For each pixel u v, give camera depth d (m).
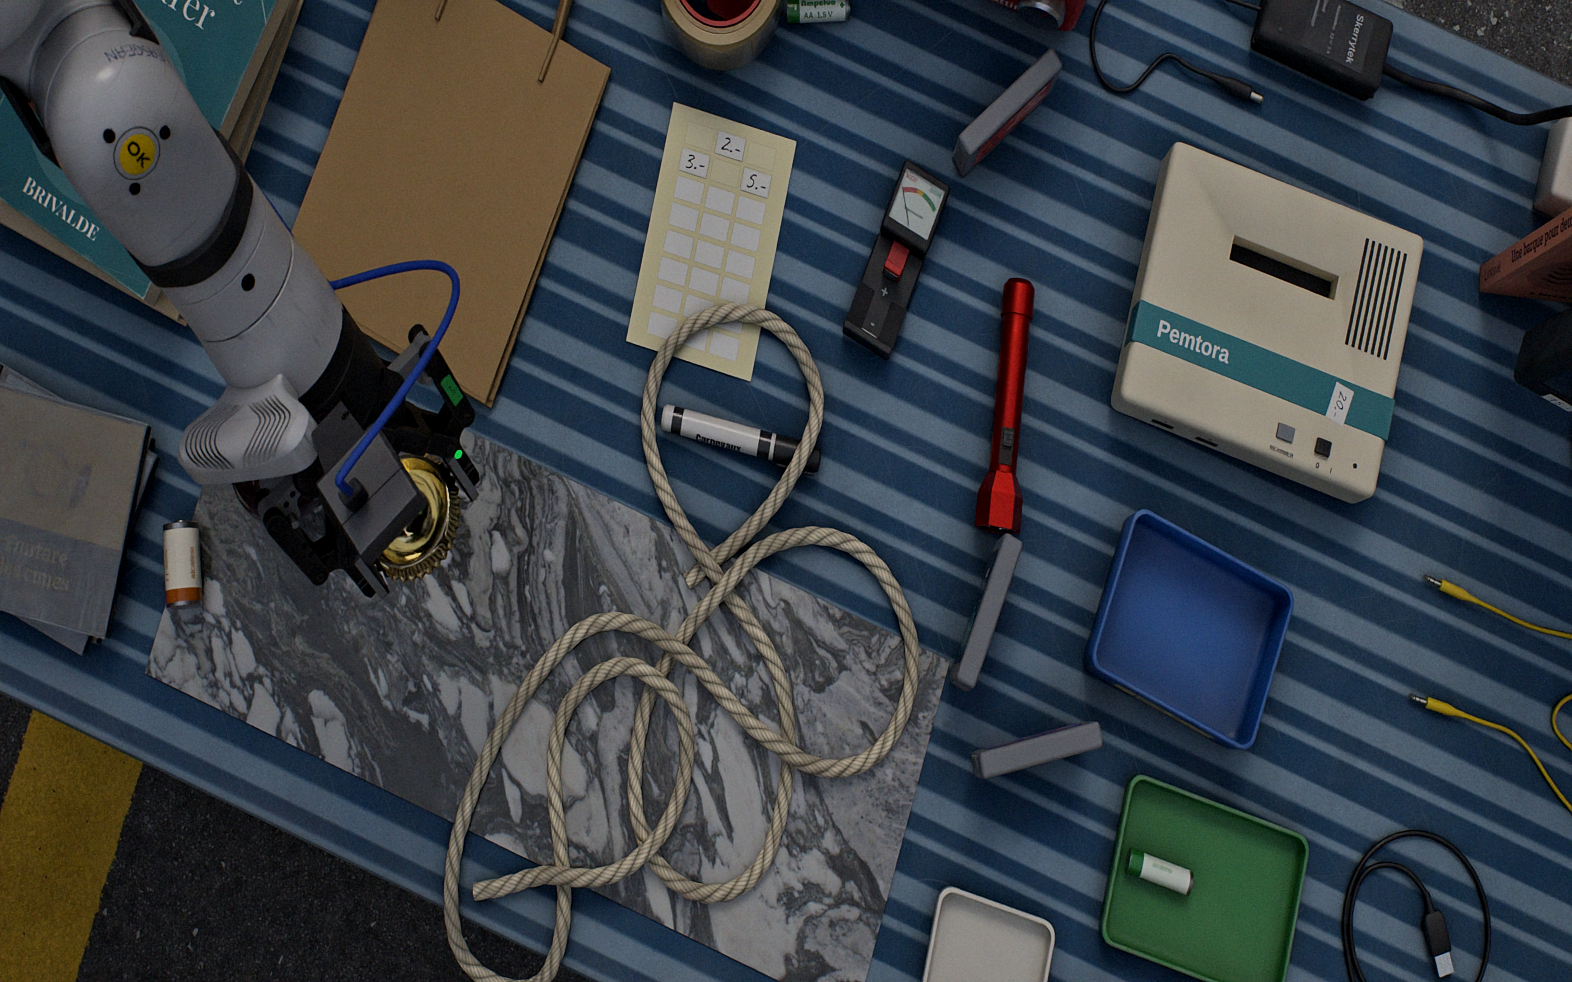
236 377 0.990
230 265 0.945
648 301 1.327
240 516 1.307
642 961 1.281
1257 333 1.283
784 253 1.334
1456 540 1.320
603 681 1.299
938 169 1.342
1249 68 1.353
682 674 1.300
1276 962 1.282
